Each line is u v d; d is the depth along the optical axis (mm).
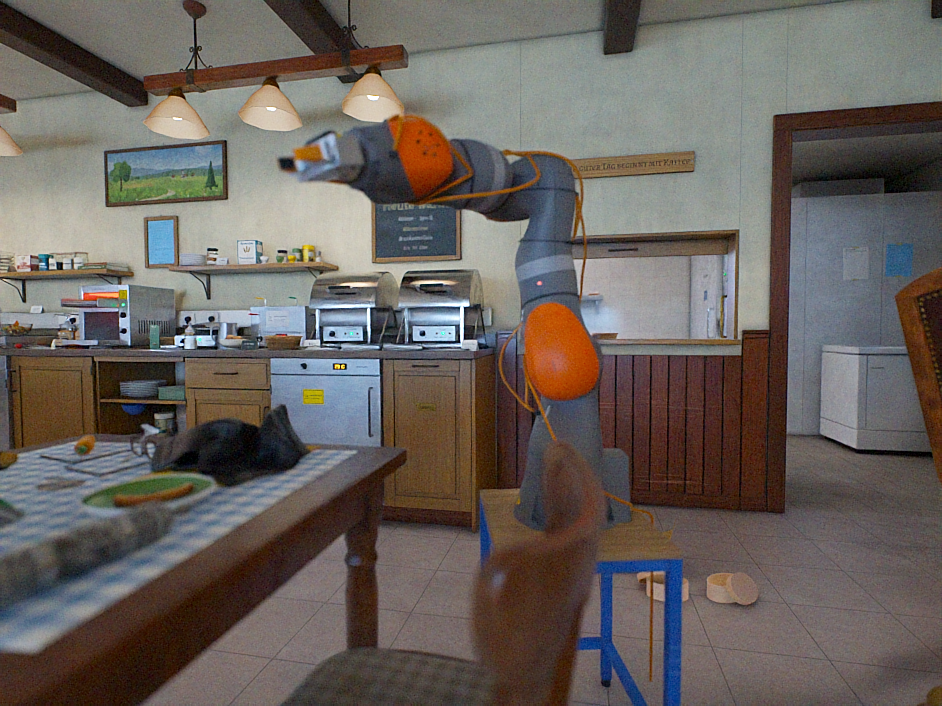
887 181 5855
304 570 2139
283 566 714
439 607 1848
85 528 516
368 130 800
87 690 374
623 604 1864
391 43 3033
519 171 1146
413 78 3146
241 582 544
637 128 2891
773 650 1593
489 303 3102
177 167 3491
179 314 3477
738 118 2783
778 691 1411
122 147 3593
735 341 2764
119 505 684
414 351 2536
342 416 2625
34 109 3735
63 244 3728
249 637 1669
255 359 2744
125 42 3015
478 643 392
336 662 796
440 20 2811
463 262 3125
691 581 2035
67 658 379
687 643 1630
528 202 1150
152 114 2600
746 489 2829
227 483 794
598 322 7189
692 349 2876
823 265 4815
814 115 2688
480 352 2630
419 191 900
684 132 2841
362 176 809
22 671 364
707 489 2871
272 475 863
